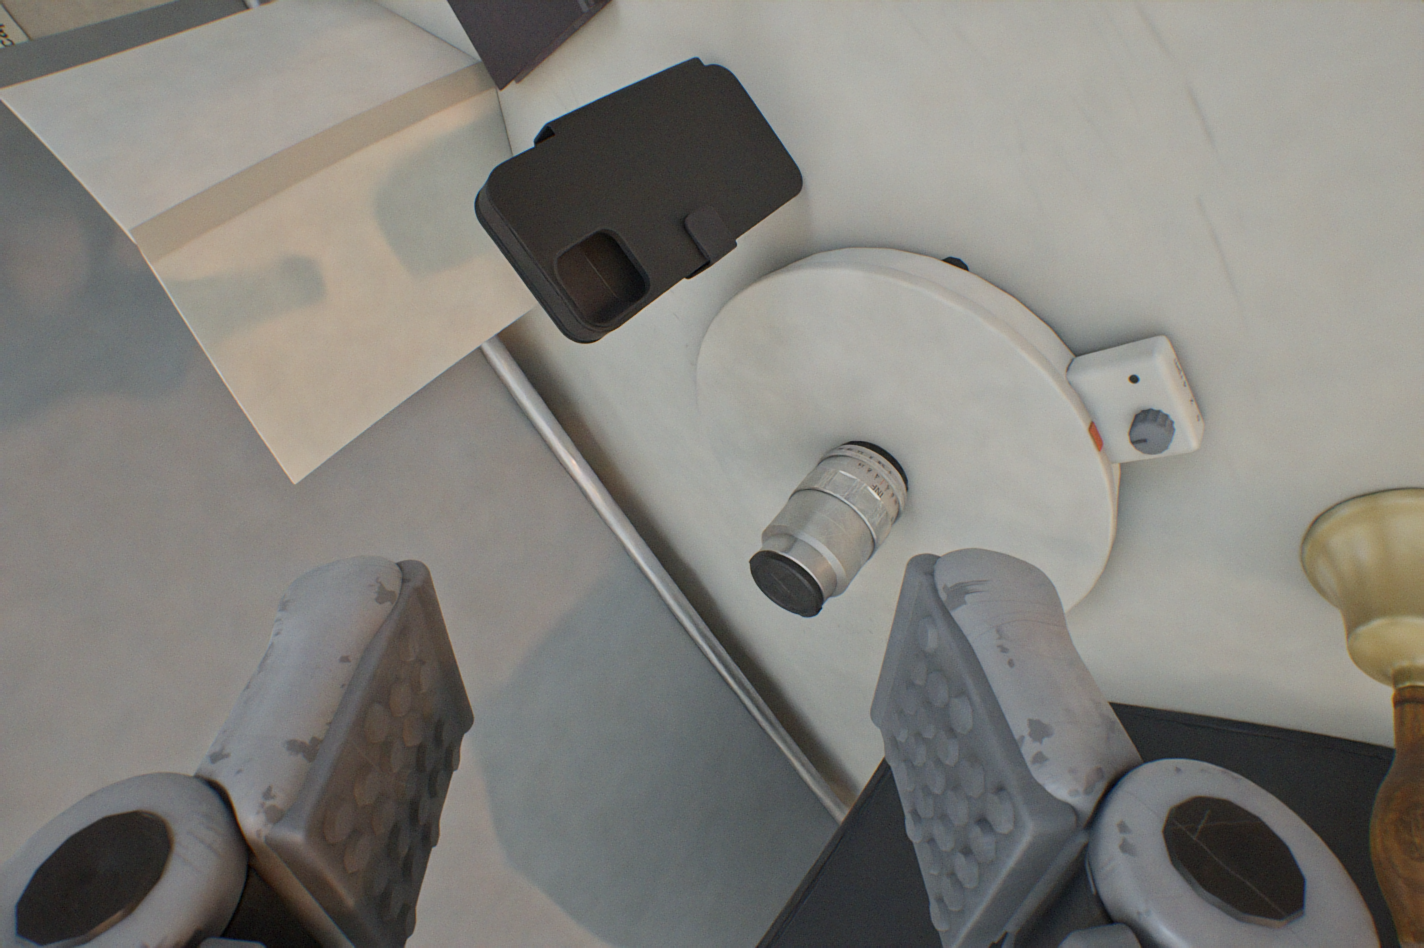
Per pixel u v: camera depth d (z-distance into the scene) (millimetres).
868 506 329
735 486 467
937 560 60
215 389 435
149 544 403
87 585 379
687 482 590
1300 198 194
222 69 371
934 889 52
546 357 611
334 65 388
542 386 653
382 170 385
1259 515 270
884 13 247
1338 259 197
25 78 369
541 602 574
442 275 454
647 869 613
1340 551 239
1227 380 247
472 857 517
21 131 367
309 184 352
